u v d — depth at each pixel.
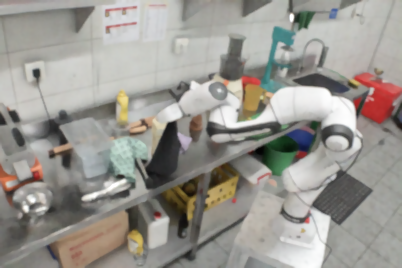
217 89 1.039
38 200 1.186
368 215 2.533
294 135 3.059
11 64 1.283
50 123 1.493
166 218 1.737
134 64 1.738
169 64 1.909
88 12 1.255
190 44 1.937
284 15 2.418
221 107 1.095
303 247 1.372
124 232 1.763
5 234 1.036
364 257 2.159
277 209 1.558
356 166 3.111
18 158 1.144
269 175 2.306
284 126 1.917
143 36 1.680
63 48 1.413
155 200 1.833
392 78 4.170
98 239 1.625
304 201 1.291
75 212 1.176
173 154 1.375
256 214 1.512
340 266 2.074
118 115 1.701
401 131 3.929
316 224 1.502
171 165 1.386
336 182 2.844
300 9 2.520
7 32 1.204
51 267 1.416
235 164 2.356
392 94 3.740
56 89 1.494
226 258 2.035
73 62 1.485
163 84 1.960
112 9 1.477
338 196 2.688
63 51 1.421
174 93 1.192
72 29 1.395
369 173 3.040
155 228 1.720
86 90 1.614
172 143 1.347
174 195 2.049
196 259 1.999
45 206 1.172
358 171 3.043
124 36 1.602
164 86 1.974
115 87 1.731
